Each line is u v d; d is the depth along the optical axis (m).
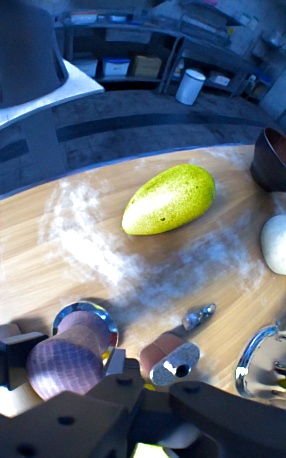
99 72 1.502
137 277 0.158
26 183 1.055
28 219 0.153
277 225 0.183
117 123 1.458
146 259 0.167
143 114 1.595
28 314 0.121
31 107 0.268
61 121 1.339
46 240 0.151
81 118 1.399
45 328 0.121
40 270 0.139
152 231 0.151
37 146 0.467
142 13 1.015
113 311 0.142
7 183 1.018
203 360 0.138
